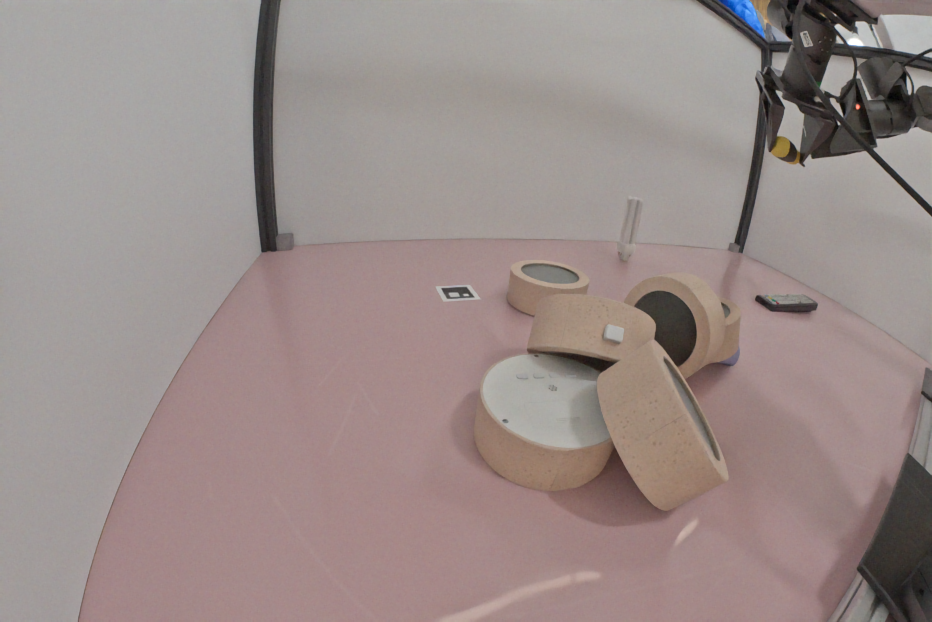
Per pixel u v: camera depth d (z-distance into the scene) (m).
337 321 0.369
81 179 0.121
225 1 0.254
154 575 0.102
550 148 0.664
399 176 0.614
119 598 0.080
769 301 0.508
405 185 0.625
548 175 0.690
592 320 0.230
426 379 0.293
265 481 0.181
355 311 0.393
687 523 0.166
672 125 0.706
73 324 0.123
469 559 0.154
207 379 0.256
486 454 0.213
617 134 0.684
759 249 0.880
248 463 0.190
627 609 0.123
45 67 0.060
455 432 0.240
